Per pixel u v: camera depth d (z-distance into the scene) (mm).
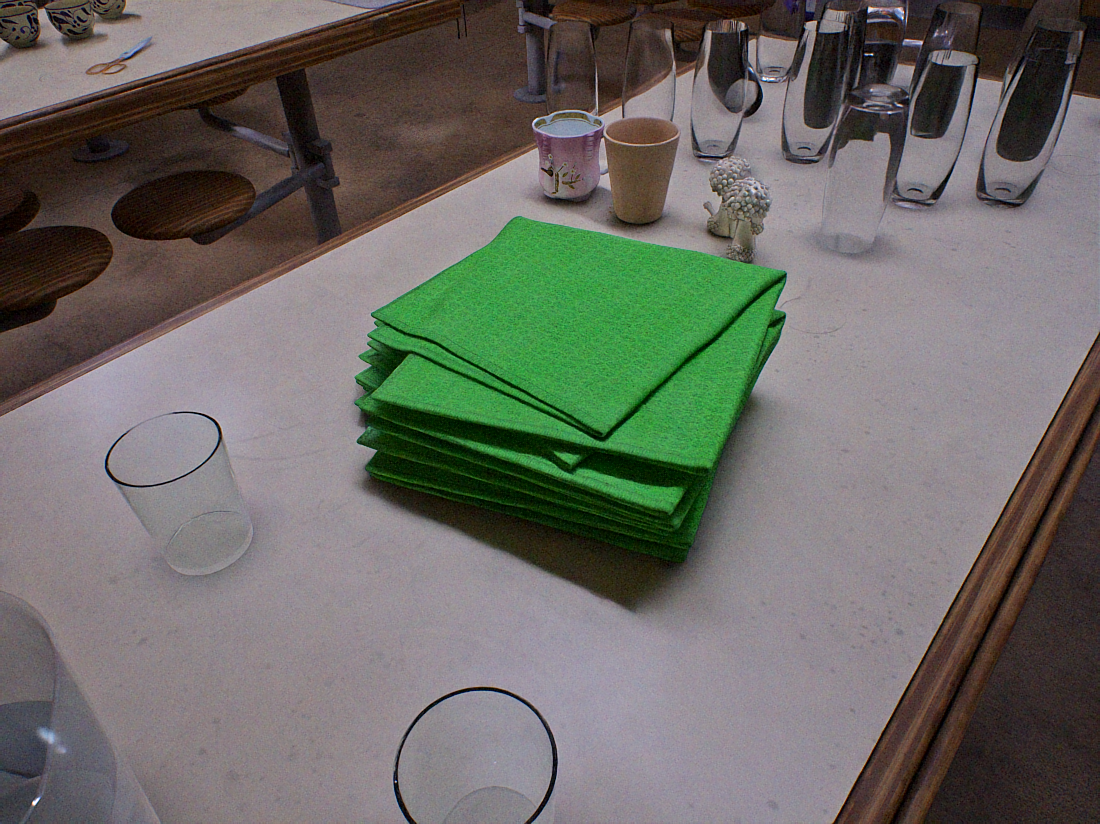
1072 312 745
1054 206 906
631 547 547
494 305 623
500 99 3420
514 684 474
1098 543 1468
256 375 720
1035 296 768
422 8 1768
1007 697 1245
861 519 561
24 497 612
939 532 550
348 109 3401
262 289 836
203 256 2450
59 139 1316
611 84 3510
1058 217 886
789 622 499
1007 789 1138
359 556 554
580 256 672
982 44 3730
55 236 1609
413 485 595
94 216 2697
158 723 464
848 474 596
